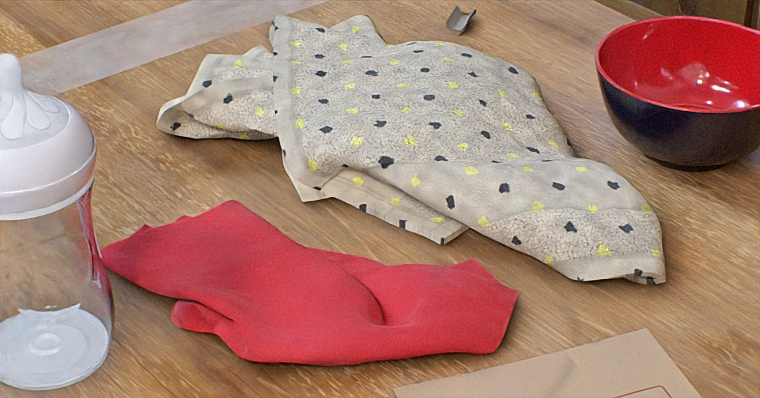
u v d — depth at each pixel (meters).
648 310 0.767
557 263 0.781
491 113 0.857
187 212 0.844
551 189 0.795
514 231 0.786
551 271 0.795
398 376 0.725
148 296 0.779
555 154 0.854
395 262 0.803
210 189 0.863
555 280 0.789
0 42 1.018
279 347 0.724
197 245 0.797
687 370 0.727
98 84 0.967
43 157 0.654
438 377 0.725
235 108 0.873
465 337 0.730
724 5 2.002
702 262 0.801
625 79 0.912
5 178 0.649
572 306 0.770
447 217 0.828
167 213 0.843
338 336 0.723
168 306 0.772
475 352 0.735
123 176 0.875
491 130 0.846
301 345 0.724
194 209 0.846
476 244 0.816
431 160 0.812
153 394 0.715
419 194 0.807
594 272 0.772
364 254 0.809
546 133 0.865
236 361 0.735
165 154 0.895
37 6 1.063
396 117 0.839
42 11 1.057
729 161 0.858
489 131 0.845
